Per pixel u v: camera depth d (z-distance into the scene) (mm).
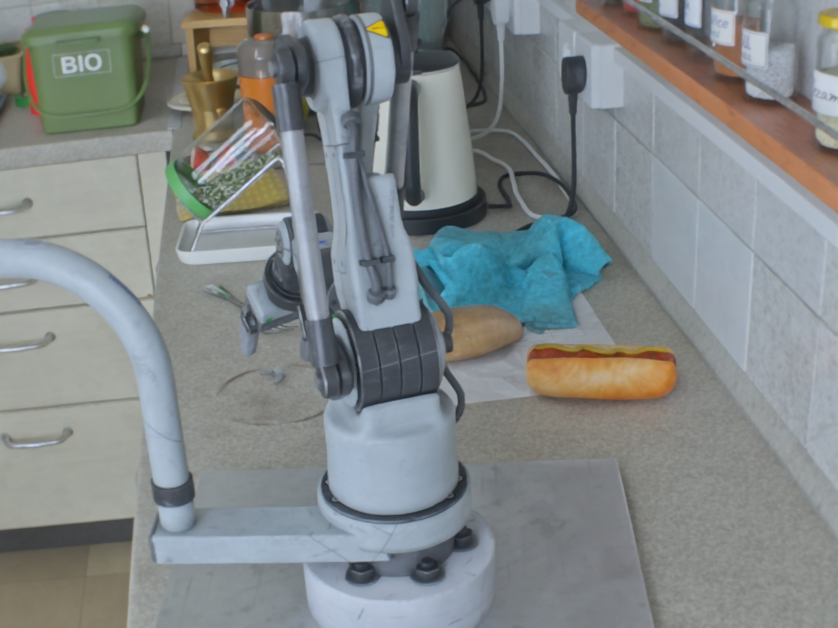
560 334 1395
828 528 1033
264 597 963
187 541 887
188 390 1313
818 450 1072
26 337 2333
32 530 2587
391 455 859
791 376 1119
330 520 896
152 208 2270
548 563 989
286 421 1246
